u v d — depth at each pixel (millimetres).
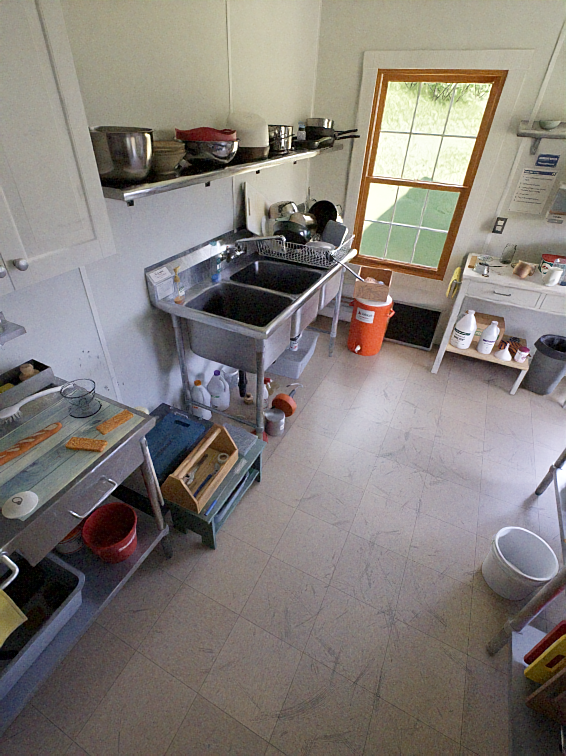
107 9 1365
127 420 1292
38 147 1004
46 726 1334
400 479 2265
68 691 1414
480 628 1631
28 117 962
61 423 1274
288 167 2943
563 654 1150
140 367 2094
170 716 1366
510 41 2334
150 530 1677
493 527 2026
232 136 1725
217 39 1885
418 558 1874
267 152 2098
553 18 2209
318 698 1422
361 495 2164
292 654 1532
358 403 2825
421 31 2488
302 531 1971
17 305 1391
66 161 1082
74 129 1073
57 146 1046
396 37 2559
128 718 1358
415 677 1484
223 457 1953
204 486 1804
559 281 2605
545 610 1698
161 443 1973
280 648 1547
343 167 3131
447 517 2066
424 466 2353
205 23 1787
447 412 2776
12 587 1461
